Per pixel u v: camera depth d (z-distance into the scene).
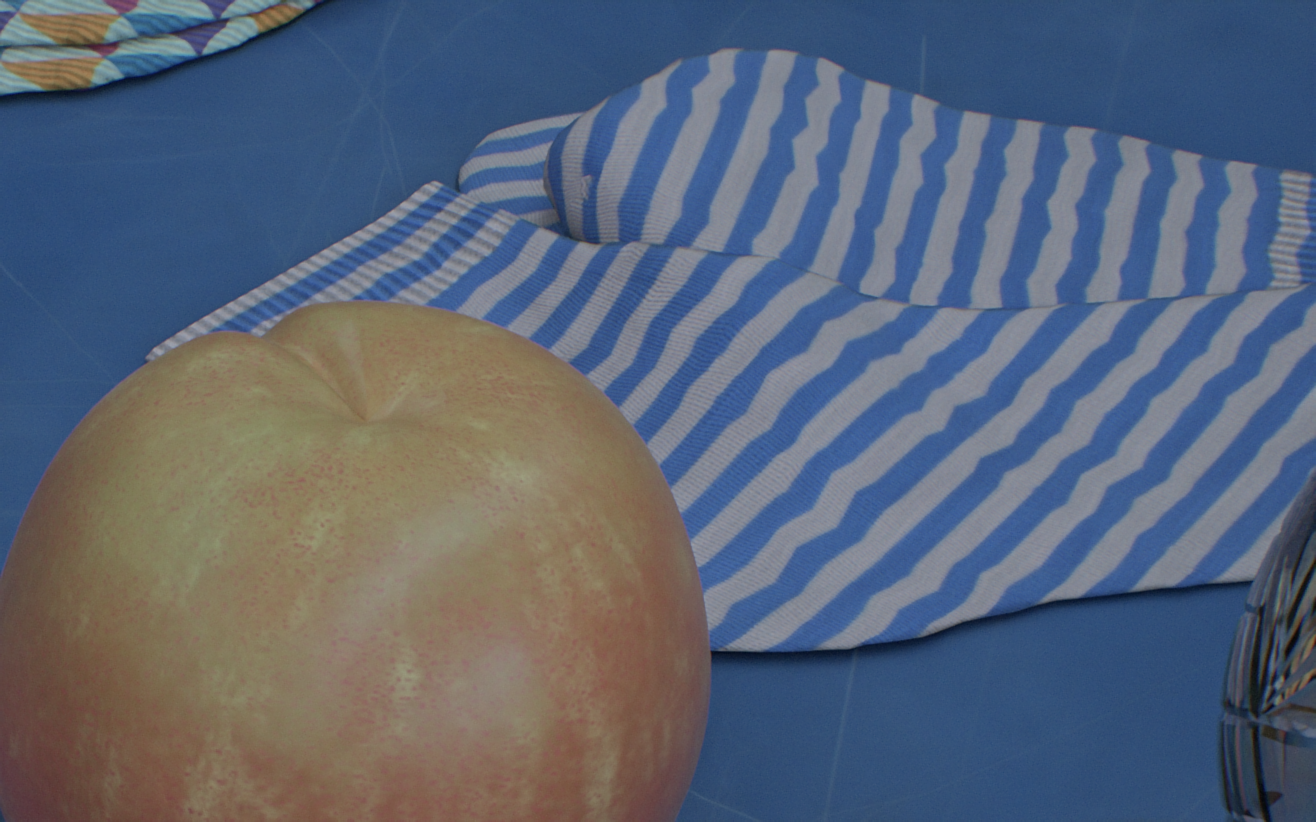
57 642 0.416
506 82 0.606
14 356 0.547
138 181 0.581
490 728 0.403
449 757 0.403
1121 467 0.534
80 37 0.602
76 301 0.558
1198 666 0.506
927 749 0.492
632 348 0.541
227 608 0.403
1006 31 0.624
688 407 0.531
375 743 0.402
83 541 0.416
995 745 0.493
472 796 0.405
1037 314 0.556
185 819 0.408
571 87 0.606
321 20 0.618
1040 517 0.525
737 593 0.509
